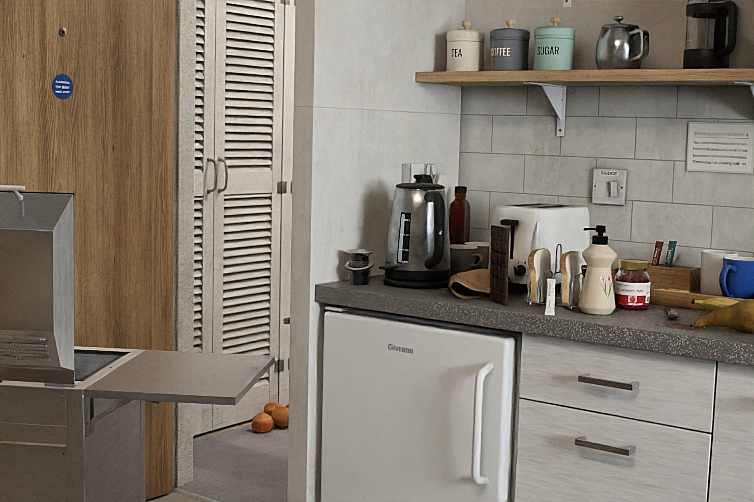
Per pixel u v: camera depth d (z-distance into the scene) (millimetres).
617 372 2031
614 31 2410
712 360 1918
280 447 4229
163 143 3487
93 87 3253
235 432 4420
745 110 2407
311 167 2392
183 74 3580
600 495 2071
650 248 2569
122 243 3393
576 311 2157
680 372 1955
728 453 1912
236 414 4499
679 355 1929
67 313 2055
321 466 2469
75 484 2121
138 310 3468
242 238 4440
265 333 4620
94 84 3255
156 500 3586
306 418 2457
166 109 3484
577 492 2100
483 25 2806
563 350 2096
